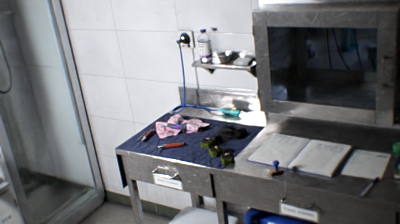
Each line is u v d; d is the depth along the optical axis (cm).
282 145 215.7
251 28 238.9
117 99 311.3
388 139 210.7
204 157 217.6
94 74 313.5
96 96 321.0
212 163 211.6
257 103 253.0
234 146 223.5
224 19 245.1
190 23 257.2
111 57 299.0
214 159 214.7
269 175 196.5
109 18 287.0
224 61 243.8
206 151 222.6
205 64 247.3
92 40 302.1
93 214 347.4
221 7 243.3
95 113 328.5
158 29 270.5
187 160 217.1
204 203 306.4
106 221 337.3
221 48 253.0
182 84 277.0
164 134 243.6
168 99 287.5
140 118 306.8
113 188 351.2
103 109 322.5
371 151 203.3
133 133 316.0
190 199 311.9
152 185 326.5
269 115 250.0
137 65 290.0
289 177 193.2
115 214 343.7
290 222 220.2
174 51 270.6
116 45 292.7
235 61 239.8
